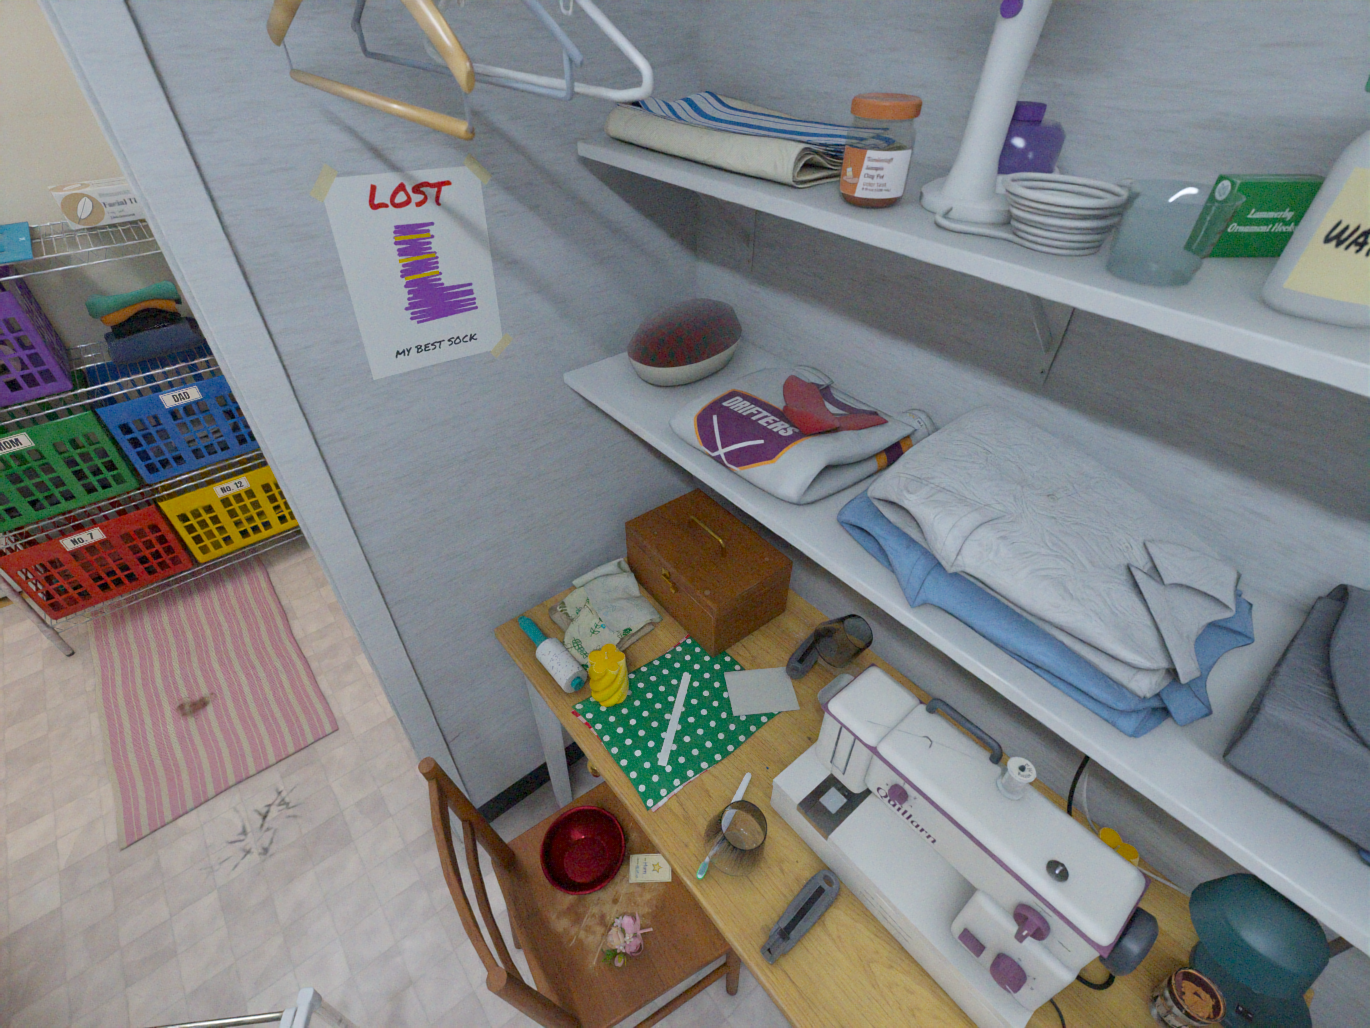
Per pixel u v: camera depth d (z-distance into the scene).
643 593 1.396
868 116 0.601
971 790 0.753
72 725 1.968
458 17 0.795
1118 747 0.575
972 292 0.842
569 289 1.087
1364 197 0.395
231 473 2.573
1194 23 0.582
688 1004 1.438
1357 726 0.526
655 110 0.881
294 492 0.944
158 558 2.330
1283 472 0.665
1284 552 0.693
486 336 1.027
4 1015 1.418
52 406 2.116
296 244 0.803
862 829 0.927
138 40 0.626
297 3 0.580
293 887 1.620
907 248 0.597
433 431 1.054
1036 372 0.816
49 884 1.623
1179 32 0.592
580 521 1.389
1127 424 0.762
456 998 1.445
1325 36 0.526
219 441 2.227
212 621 2.278
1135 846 1.000
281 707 2.011
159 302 1.938
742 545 1.297
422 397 1.012
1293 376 0.628
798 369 1.080
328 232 0.819
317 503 0.975
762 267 1.111
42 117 1.795
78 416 1.875
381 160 0.817
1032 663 0.631
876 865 0.890
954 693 1.171
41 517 1.941
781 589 1.293
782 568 1.249
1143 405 0.740
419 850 1.690
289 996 1.447
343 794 1.805
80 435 1.901
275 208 0.771
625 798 1.047
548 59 0.886
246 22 0.677
